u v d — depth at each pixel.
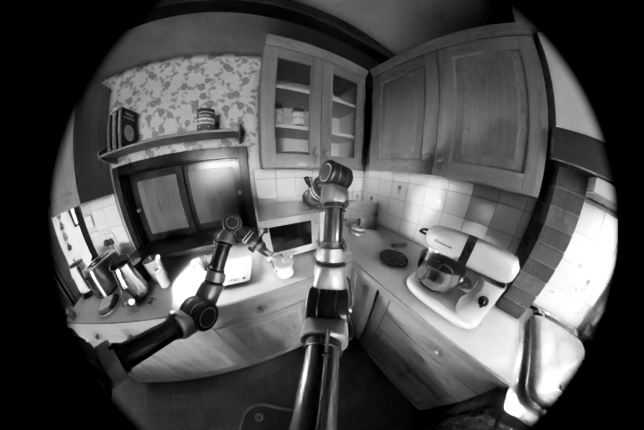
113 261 0.235
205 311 0.296
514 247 0.431
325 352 0.169
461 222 0.692
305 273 0.677
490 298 0.290
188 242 0.683
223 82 0.527
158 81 0.284
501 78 0.184
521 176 0.258
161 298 0.372
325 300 0.267
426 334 0.429
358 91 0.717
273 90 0.504
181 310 0.264
